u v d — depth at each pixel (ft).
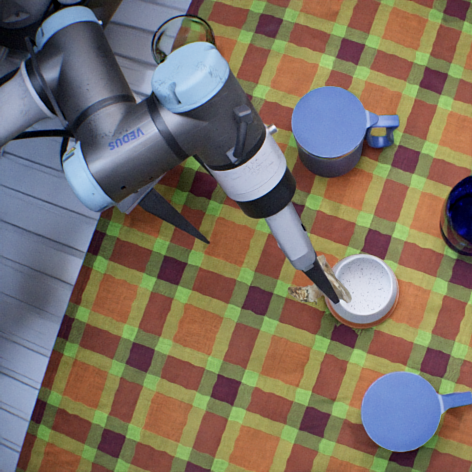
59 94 2.041
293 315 3.091
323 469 3.000
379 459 3.008
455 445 3.018
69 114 2.025
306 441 3.017
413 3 3.304
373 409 2.707
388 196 3.168
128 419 3.022
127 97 2.049
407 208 3.161
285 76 3.244
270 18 3.287
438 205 3.164
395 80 3.245
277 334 3.079
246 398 3.040
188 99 1.917
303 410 3.035
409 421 2.701
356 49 3.266
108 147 1.973
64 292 3.101
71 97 2.008
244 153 2.096
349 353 3.070
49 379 3.042
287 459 3.005
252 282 3.110
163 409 3.030
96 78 2.009
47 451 2.996
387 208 3.160
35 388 3.043
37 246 3.129
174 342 3.070
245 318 3.088
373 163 3.188
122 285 3.104
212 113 1.969
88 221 3.187
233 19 3.286
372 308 3.074
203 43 1.965
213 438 3.015
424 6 3.302
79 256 3.164
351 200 3.163
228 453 3.006
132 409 3.028
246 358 3.064
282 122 3.212
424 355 3.071
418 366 3.064
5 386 3.037
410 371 3.061
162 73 1.955
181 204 3.155
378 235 3.143
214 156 2.084
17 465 2.984
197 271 3.114
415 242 3.140
